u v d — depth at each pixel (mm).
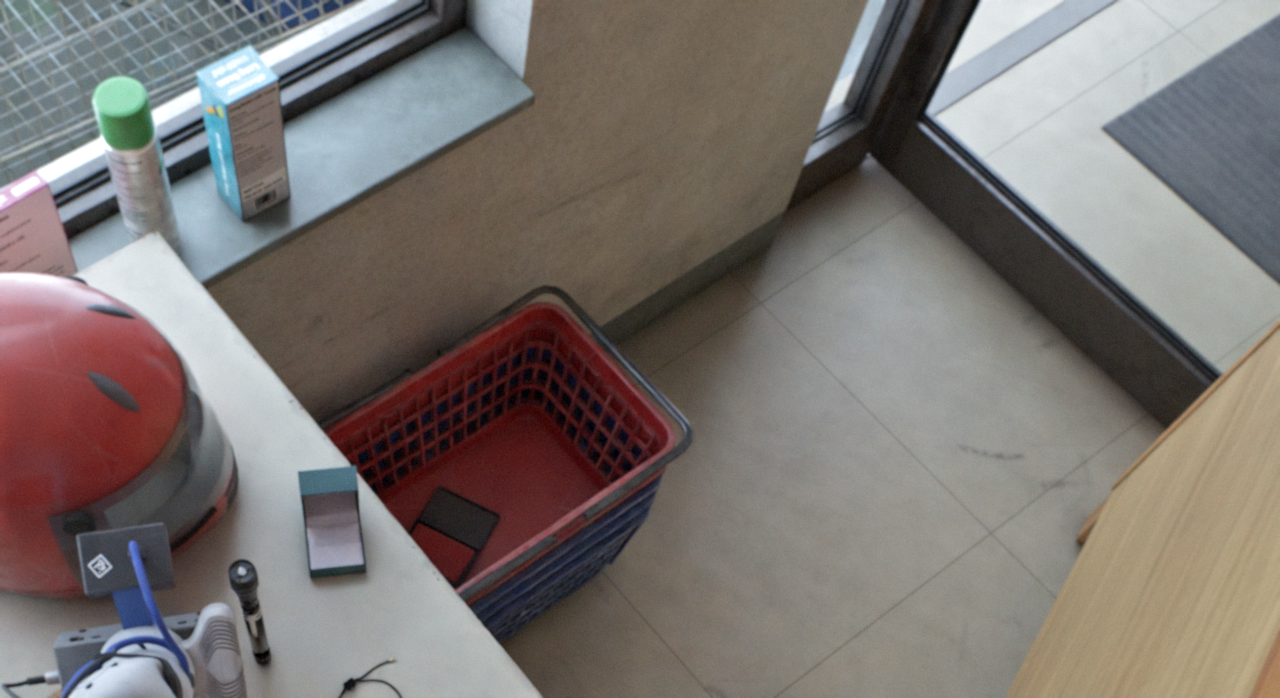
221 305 1514
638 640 2120
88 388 962
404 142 1496
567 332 1864
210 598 1150
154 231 1366
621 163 1841
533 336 1915
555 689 2082
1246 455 1532
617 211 1943
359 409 1781
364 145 1492
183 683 906
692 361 2327
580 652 2108
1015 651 2139
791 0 1787
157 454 1015
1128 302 2229
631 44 1627
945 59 2254
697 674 2101
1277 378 1601
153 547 963
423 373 1807
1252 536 1341
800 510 2222
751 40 1803
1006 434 2295
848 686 2104
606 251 2022
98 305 991
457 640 1145
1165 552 1618
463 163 1599
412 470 1978
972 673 2121
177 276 1278
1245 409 1656
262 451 1208
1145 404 2303
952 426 2297
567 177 1778
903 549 2201
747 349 2341
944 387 2327
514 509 1984
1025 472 2267
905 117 2379
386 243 1628
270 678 1125
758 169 2136
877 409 2304
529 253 1875
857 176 2500
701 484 2233
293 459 1206
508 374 1941
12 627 1133
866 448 2273
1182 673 1298
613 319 2236
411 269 1711
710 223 2181
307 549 1154
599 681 2090
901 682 2110
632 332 2331
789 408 2298
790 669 2111
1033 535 2221
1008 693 1988
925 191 2440
